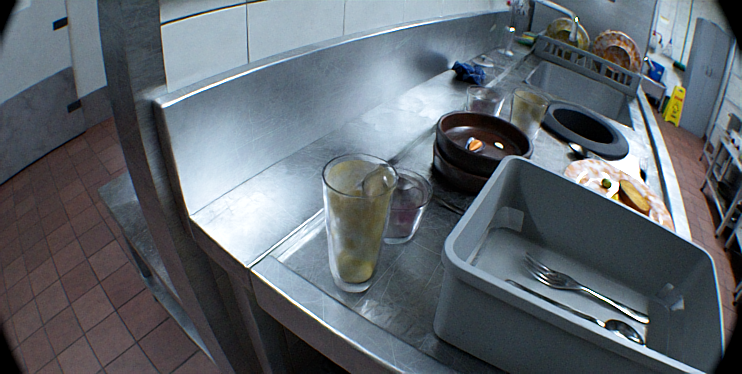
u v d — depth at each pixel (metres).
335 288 0.378
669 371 0.168
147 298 1.249
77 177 1.832
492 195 0.361
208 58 0.389
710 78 3.116
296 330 0.365
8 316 0.903
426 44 0.785
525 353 0.266
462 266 0.256
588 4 1.460
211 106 0.388
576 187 0.359
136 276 1.326
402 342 0.310
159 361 1.034
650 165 0.679
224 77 0.395
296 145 0.553
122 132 0.401
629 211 0.325
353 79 0.608
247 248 0.388
